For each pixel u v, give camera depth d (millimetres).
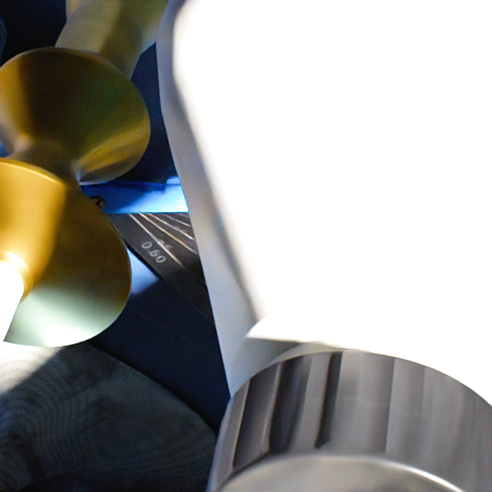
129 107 261
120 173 275
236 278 178
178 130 188
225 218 179
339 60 172
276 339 173
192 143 184
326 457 149
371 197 167
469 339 165
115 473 538
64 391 505
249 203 176
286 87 175
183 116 186
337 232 168
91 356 494
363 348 165
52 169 241
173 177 423
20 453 518
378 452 147
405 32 169
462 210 167
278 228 173
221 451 164
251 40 178
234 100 179
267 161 175
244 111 177
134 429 523
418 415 152
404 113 167
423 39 168
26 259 231
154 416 513
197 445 513
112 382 504
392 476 148
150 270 459
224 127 179
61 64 258
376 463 147
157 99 403
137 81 400
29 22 395
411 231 166
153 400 505
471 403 157
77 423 521
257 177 175
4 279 228
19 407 507
